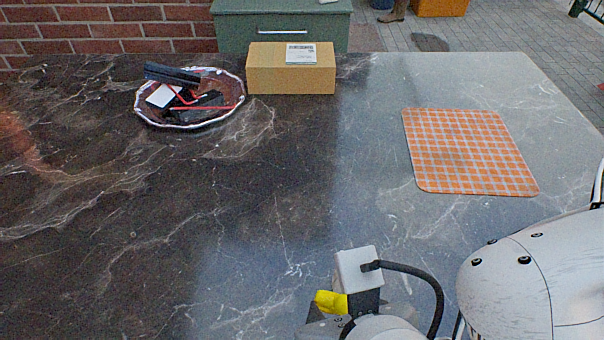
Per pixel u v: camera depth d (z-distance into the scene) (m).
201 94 1.079
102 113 1.035
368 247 0.322
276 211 0.781
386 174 0.861
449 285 0.659
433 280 0.285
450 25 3.609
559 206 0.791
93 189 0.827
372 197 0.810
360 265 0.314
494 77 1.176
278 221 0.762
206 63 1.241
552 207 0.789
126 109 1.049
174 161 0.893
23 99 1.086
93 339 0.591
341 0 1.352
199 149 0.925
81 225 0.755
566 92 2.747
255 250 0.712
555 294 0.176
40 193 0.818
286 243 0.724
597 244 0.182
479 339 0.205
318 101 1.078
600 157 0.904
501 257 0.204
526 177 0.851
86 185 0.836
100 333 0.598
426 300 0.639
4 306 0.631
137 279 0.668
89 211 0.781
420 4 3.656
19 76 1.181
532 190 0.821
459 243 0.724
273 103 1.071
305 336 0.342
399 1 3.513
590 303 0.178
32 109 1.050
